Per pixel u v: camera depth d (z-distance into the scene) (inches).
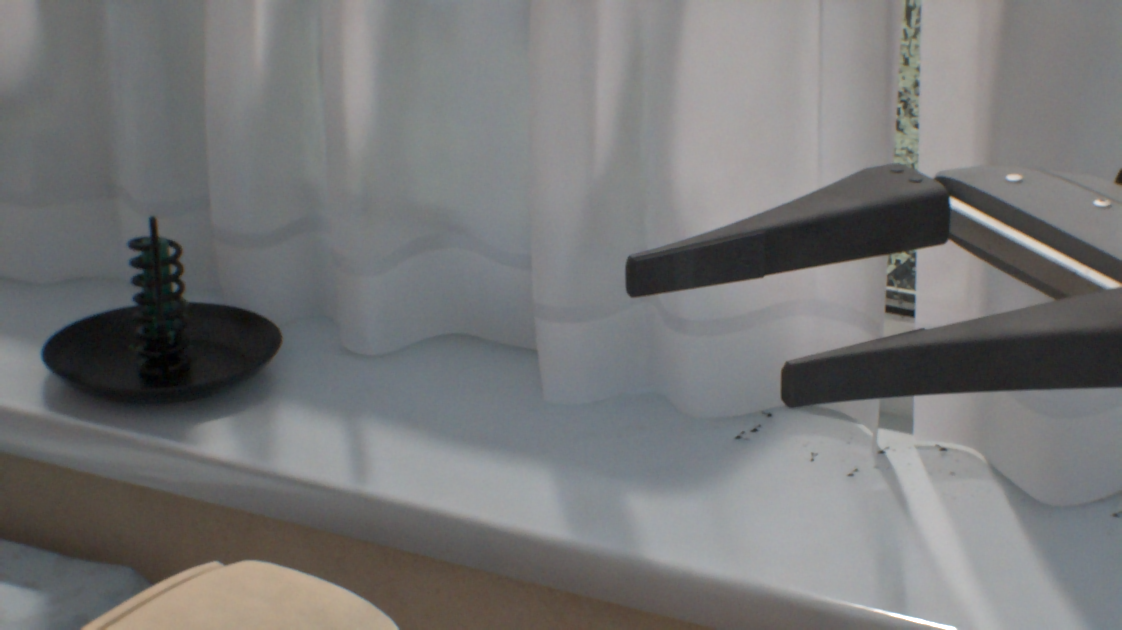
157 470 74.63
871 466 72.48
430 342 80.96
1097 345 30.30
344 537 74.28
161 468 74.53
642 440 74.14
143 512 77.73
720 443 73.93
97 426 75.42
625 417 75.63
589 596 68.69
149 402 76.13
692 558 67.38
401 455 73.29
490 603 72.52
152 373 78.04
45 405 76.64
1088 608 64.85
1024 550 67.75
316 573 75.26
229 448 73.79
